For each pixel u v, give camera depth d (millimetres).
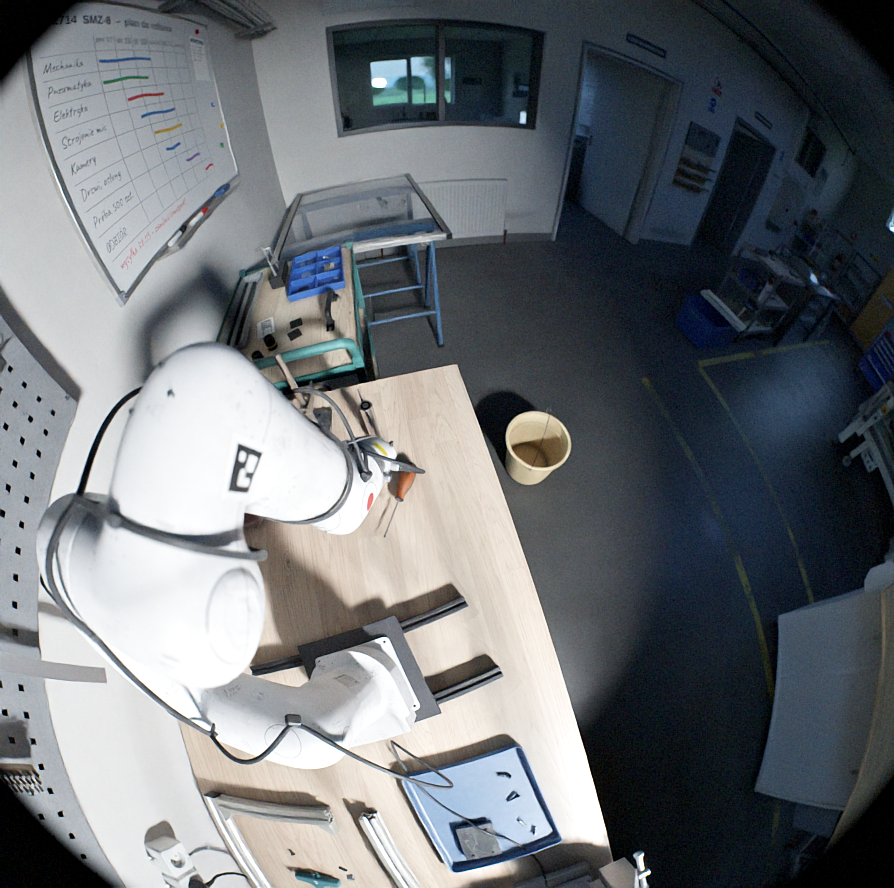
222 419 109
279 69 1031
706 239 3601
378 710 310
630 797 649
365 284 2410
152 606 68
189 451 95
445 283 2398
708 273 2912
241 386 121
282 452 153
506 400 1793
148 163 423
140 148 364
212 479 102
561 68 1353
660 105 1651
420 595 491
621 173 2656
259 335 884
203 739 295
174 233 631
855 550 1069
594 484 1525
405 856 207
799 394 1917
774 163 1788
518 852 206
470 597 490
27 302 181
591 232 3114
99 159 240
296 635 442
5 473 135
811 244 2546
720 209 3066
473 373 1896
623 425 1710
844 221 2121
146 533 76
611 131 2430
